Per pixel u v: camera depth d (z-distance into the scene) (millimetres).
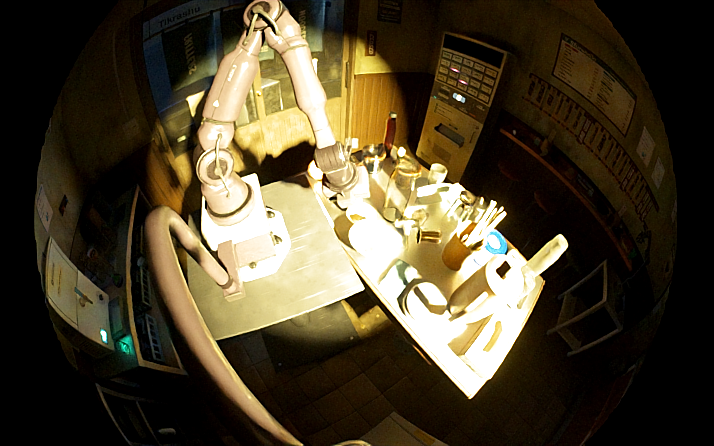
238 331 444
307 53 267
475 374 417
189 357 66
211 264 274
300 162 2111
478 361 404
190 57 872
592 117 810
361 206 757
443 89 1730
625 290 521
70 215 368
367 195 474
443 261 645
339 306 1416
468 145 1829
